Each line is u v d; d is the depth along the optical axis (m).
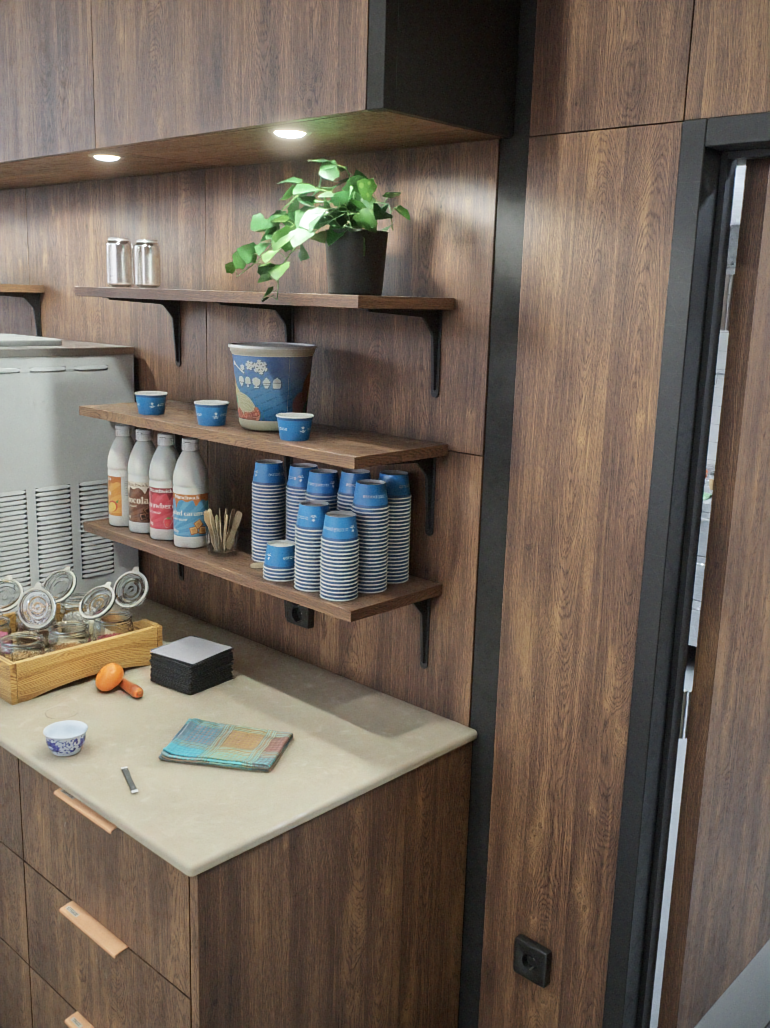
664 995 2.086
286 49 1.766
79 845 1.923
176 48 1.979
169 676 2.329
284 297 1.975
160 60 2.019
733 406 1.809
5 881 2.193
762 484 1.927
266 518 2.279
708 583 1.890
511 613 2.051
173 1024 1.766
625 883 1.940
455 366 2.063
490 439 2.030
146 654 2.461
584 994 2.056
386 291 2.167
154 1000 1.802
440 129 1.825
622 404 1.808
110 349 2.782
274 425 2.189
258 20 1.806
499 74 1.831
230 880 1.701
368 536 2.060
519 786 2.100
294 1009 1.883
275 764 1.976
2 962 2.269
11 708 2.199
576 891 2.033
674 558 1.809
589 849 1.996
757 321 1.779
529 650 2.032
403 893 2.078
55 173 2.737
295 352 2.153
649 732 1.858
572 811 2.012
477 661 2.136
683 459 1.768
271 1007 1.834
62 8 2.239
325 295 1.895
